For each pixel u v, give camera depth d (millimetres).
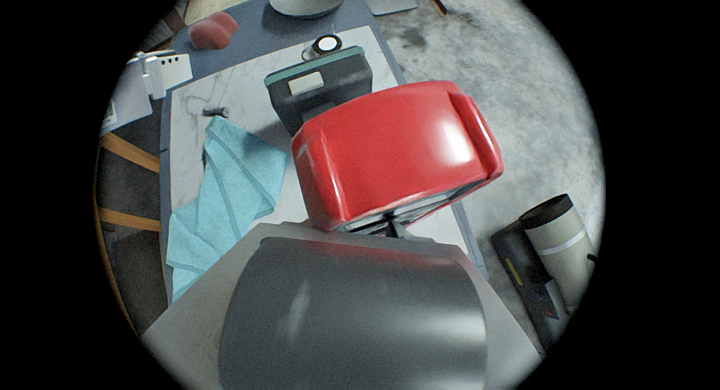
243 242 72
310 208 88
